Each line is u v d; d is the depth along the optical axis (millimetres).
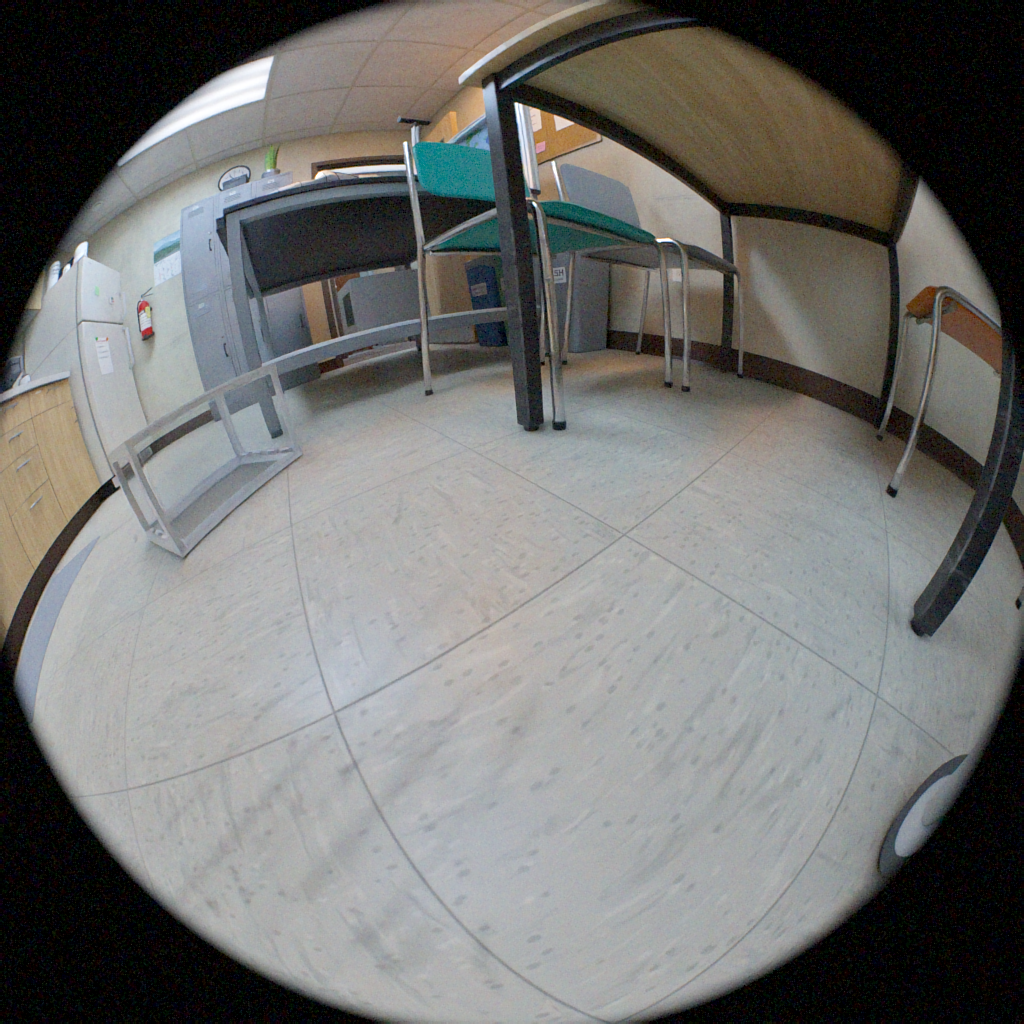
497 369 1131
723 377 948
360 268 1671
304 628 247
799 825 71
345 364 2576
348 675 210
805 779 96
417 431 635
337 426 766
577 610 250
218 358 1445
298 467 567
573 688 196
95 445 725
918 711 71
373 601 274
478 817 128
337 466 539
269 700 183
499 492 408
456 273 1926
